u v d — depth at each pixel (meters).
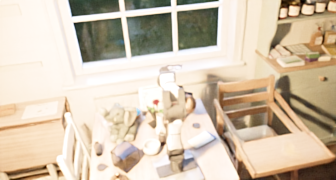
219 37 2.300
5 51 1.880
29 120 1.836
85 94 2.160
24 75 1.989
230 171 1.398
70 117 1.603
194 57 2.314
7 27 1.807
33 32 1.855
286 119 1.721
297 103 2.162
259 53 2.193
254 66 2.343
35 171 2.271
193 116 1.778
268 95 1.862
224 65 2.223
